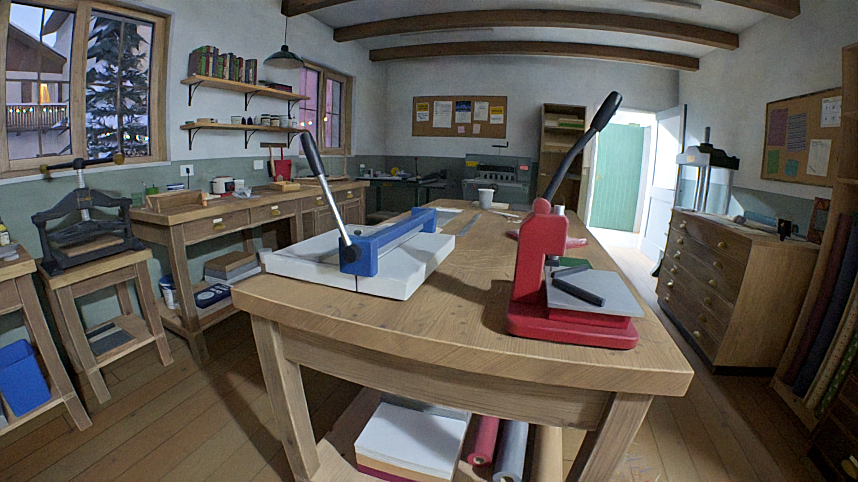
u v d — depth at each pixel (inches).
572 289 19.80
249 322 82.25
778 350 50.01
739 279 52.75
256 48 94.63
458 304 24.43
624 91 152.93
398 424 36.15
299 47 115.22
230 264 84.13
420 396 23.23
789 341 46.31
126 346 49.23
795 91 56.60
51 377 31.62
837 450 22.96
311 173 138.19
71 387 33.83
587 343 17.98
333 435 39.28
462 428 35.72
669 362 15.85
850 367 25.49
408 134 199.70
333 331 21.99
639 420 17.26
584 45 133.02
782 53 59.00
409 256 29.47
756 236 52.35
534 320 19.60
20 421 24.24
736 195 92.88
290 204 89.21
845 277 33.61
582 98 161.96
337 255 28.96
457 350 19.13
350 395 58.60
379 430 34.96
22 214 37.59
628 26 95.87
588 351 17.84
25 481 20.93
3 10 25.62
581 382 17.03
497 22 112.04
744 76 81.61
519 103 174.19
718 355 56.07
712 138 110.29
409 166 204.52
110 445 34.06
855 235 31.76
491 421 39.73
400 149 203.72
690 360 65.24
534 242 20.87
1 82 30.12
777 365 50.52
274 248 110.41
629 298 18.95
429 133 194.87
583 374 16.89
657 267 125.92
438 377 22.25
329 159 149.88
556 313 19.20
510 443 35.29
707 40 85.93
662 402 52.74
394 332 20.30
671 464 37.81
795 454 30.59
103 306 57.26
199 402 49.88
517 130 178.40
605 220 227.20
